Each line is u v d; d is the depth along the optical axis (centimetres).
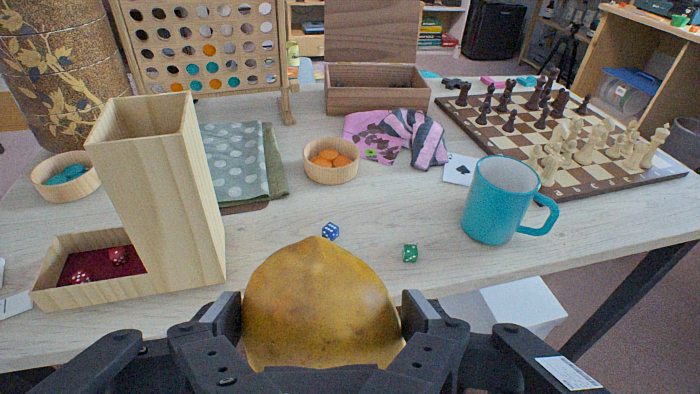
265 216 49.3
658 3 183.7
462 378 11.3
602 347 114.0
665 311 125.6
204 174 36.3
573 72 280.3
